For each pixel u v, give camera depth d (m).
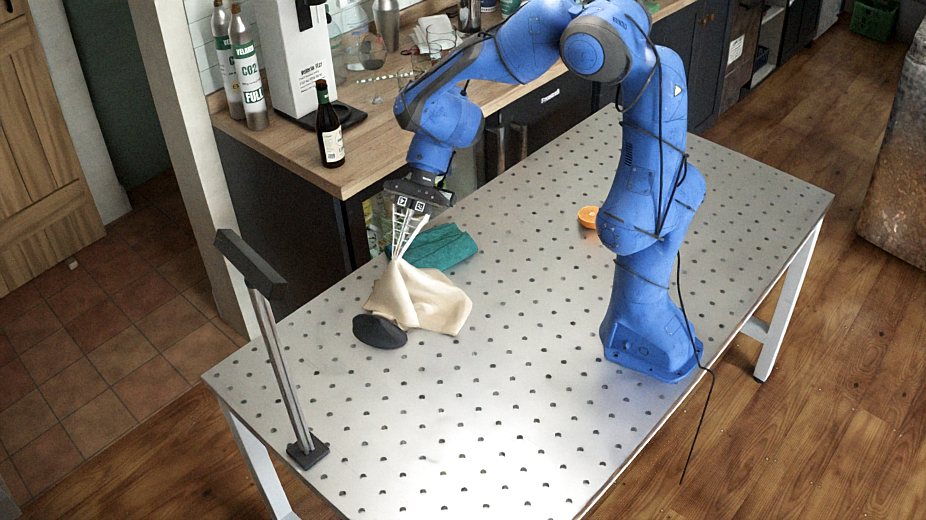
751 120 3.718
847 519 1.927
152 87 2.037
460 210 1.868
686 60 2.952
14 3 2.322
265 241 2.200
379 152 1.819
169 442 2.246
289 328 1.561
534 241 1.762
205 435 2.270
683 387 1.399
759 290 1.602
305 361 1.486
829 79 4.124
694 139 2.109
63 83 2.729
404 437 1.334
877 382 2.322
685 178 1.284
